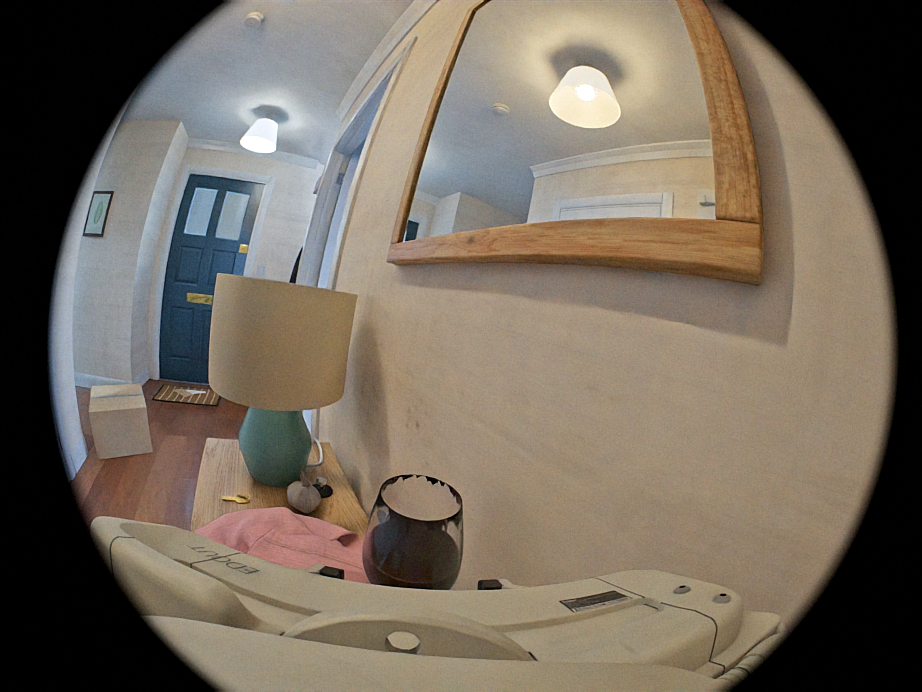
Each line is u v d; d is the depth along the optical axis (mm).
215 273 2293
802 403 92
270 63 991
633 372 177
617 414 183
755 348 118
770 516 93
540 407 233
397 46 946
